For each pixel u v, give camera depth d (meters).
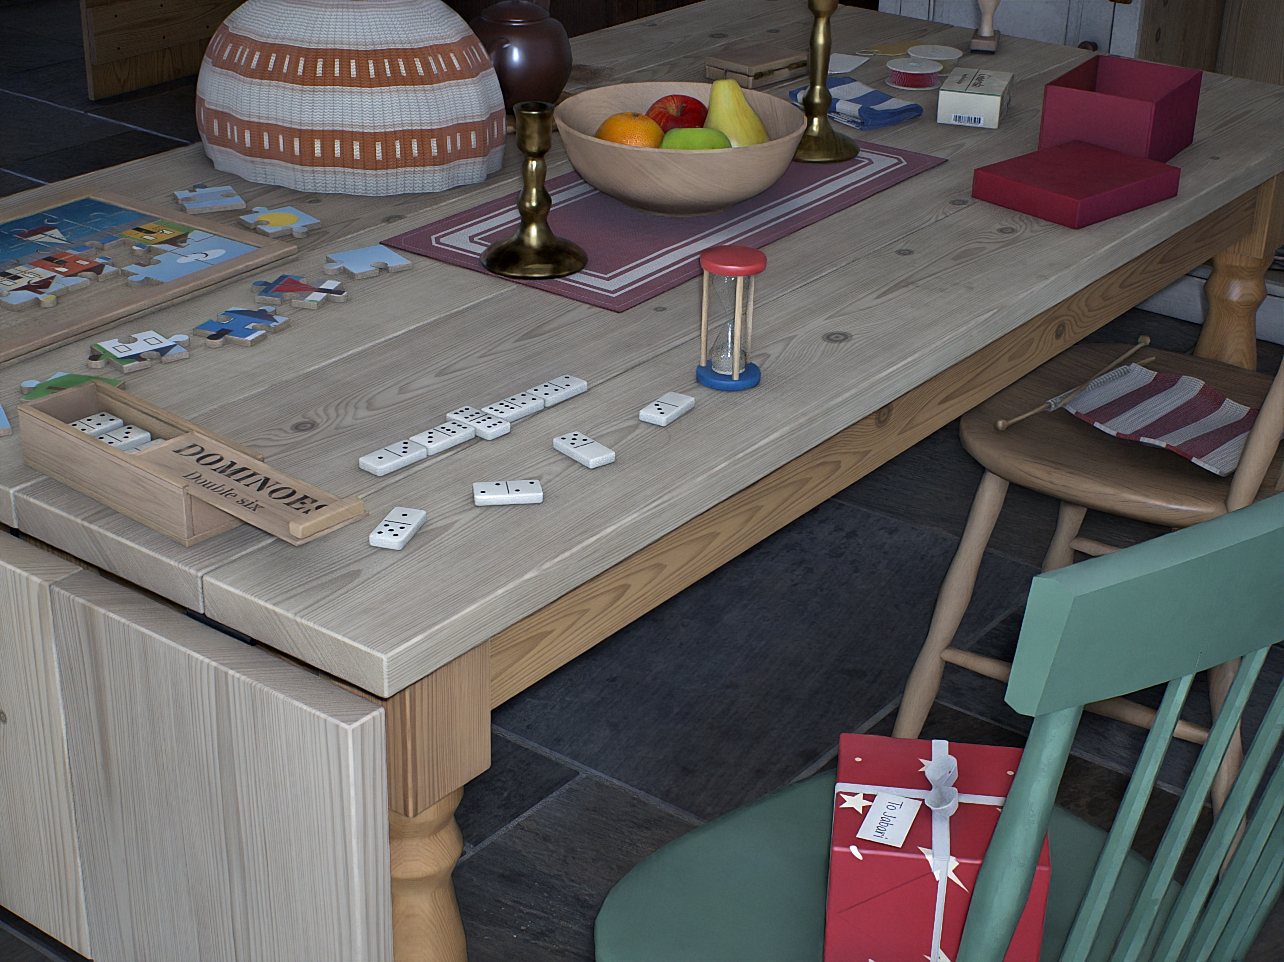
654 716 2.616
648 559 1.578
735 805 2.443
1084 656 1.035
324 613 1.296
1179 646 1.068
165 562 1.357
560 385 1.613
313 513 1.305
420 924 1.467
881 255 1.933
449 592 1.325
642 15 4.521
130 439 1.451
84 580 1.399
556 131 2.276
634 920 1.515
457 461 1.503
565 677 2.696
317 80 2.017
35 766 1.485
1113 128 2.170
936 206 2.070
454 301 1.796
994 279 1.882
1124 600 1.023
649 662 2.735
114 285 1.795
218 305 1.773
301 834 1.311
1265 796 1.290
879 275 1.884
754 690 2.678
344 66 2.016
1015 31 3.952
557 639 1.508
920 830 1.442
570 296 1.808
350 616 1.294
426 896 1.463
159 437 1.465
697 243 1.943
